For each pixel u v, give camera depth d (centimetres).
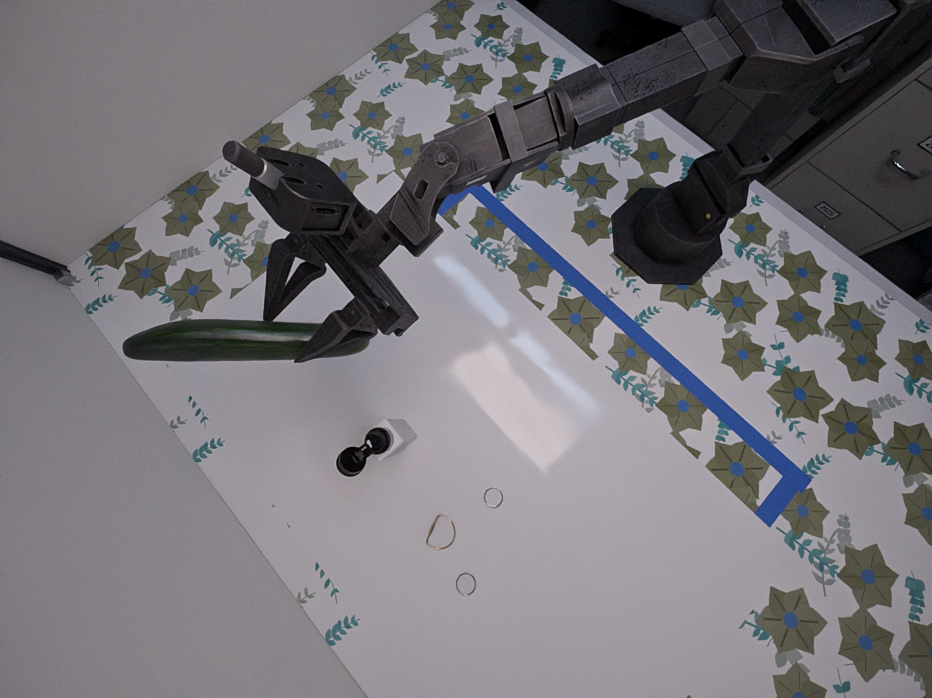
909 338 60.6
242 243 65.5
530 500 54.7
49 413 42.5
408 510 54.5
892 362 59.7
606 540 53.4
